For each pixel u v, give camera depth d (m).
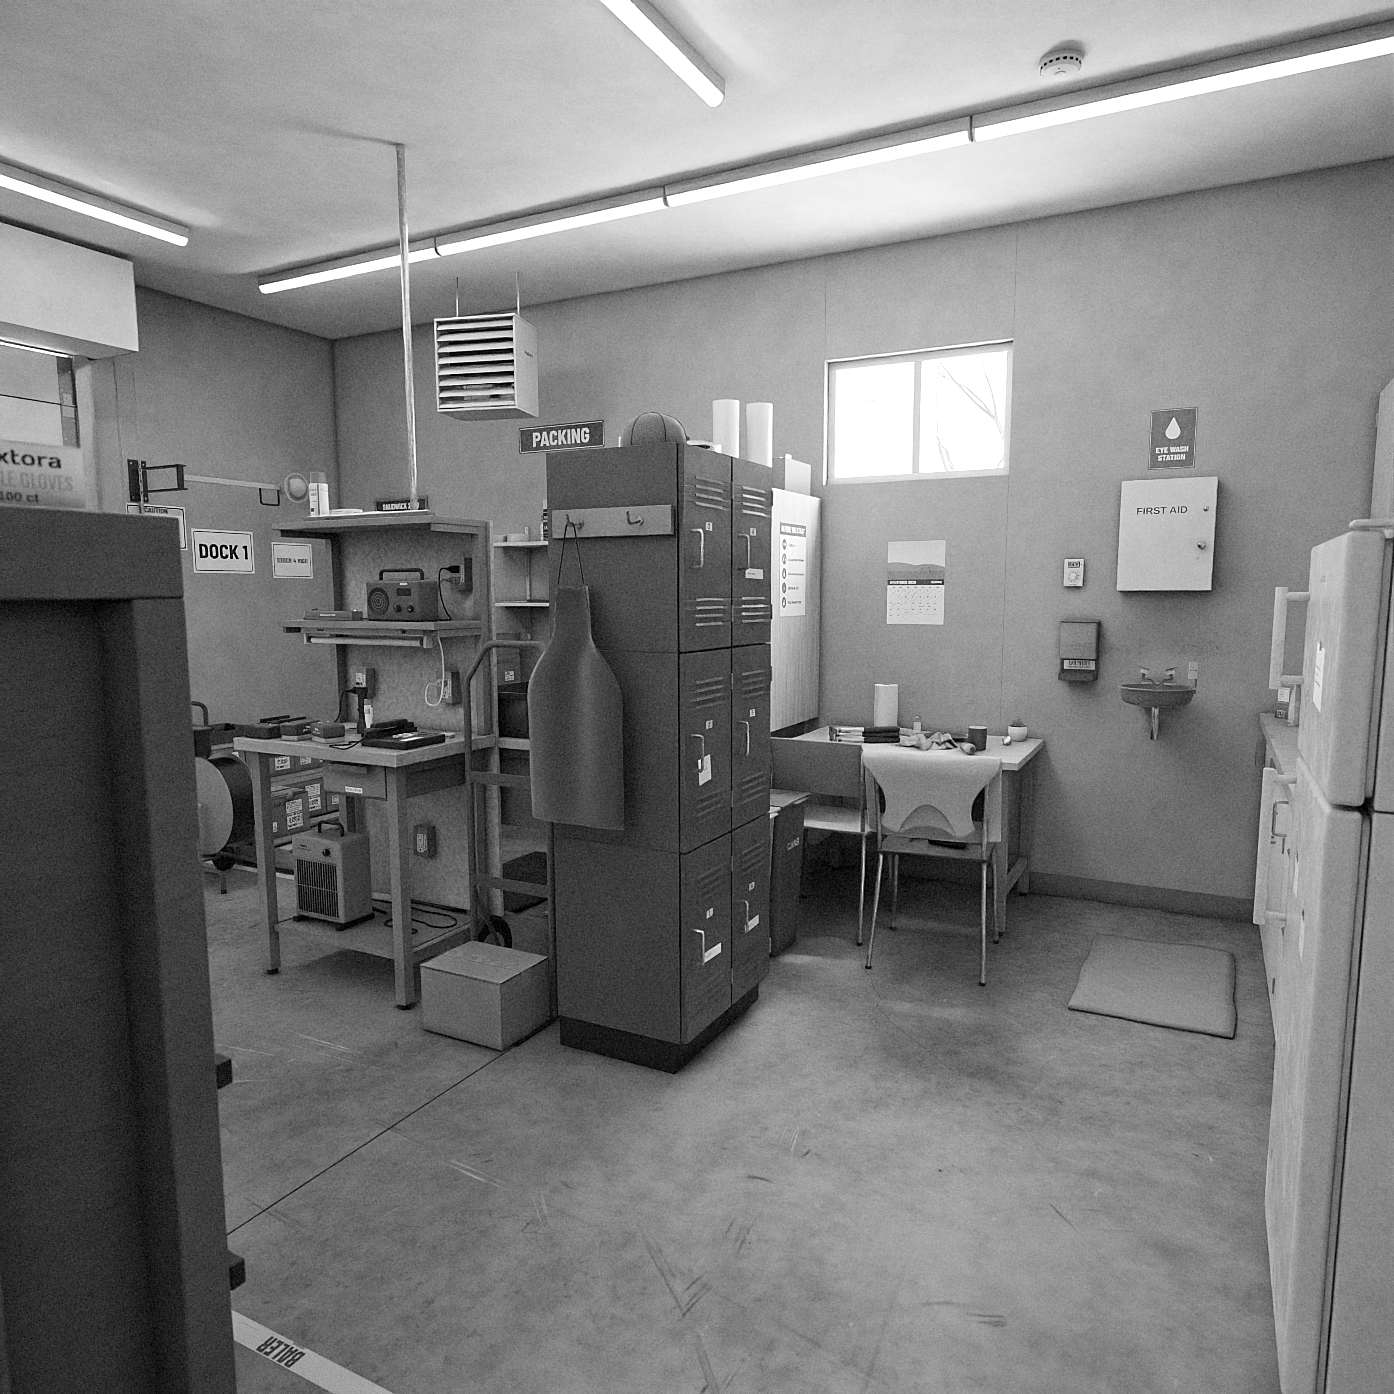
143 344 5.190
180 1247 1.114
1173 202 4.008
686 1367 1.786
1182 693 3.893
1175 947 3.819
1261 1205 2.250
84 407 4.862
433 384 5.931
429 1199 2.282
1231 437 4.002
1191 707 4.179
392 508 6.189
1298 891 1.863
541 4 2.693
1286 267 3.852
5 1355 0.951
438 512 6.022
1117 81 3.110
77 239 4.477
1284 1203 1.782
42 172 3.761
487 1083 2.818
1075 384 4.255
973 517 4.519
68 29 2.806
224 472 5.653
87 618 1.048
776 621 4.425
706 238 4.488
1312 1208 1.612
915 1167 2.402
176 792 1.078
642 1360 1.803
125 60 2.970
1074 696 4.397
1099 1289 1.982
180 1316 1.128
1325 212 3.774
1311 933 1.624
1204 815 4.201
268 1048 3.038
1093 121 3.376
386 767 3.218
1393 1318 1.574
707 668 2.824
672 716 2.733
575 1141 2.520
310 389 6.155
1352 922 1.544
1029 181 3.871
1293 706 3.631
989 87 3.145
